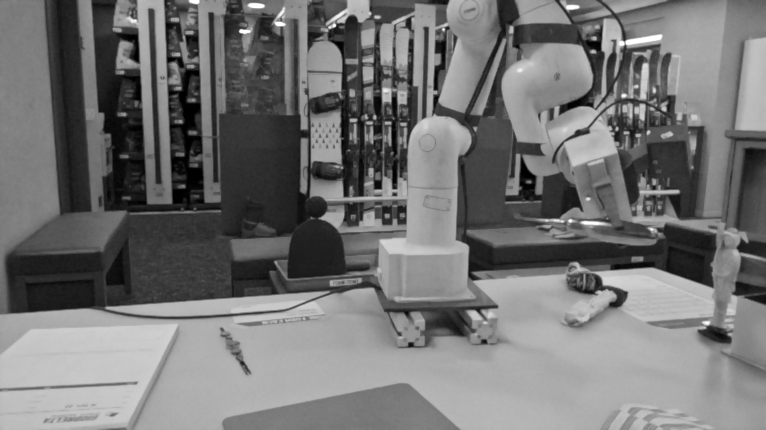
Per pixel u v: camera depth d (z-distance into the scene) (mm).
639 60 5481
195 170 8533
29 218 2763
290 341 860
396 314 865
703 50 6521
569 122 834
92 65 4599
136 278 3797
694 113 6541
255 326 918
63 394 663
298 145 5142
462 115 973
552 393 712
